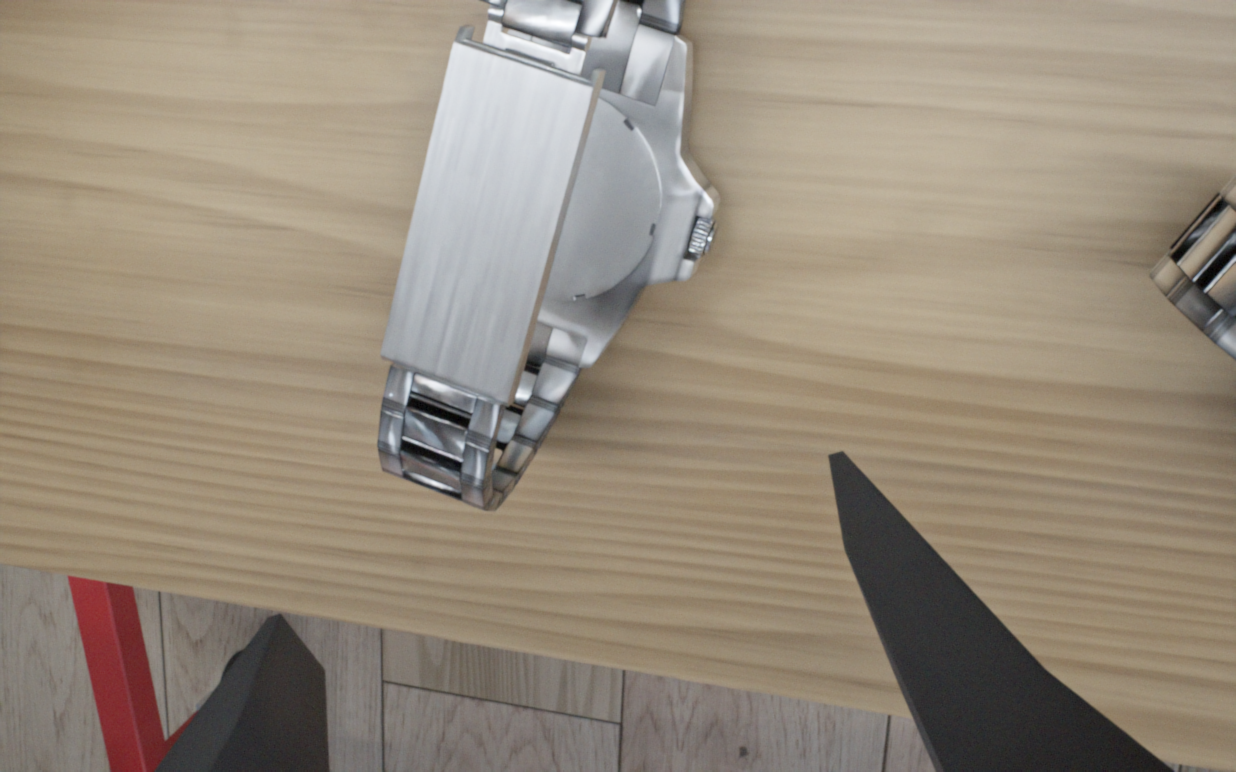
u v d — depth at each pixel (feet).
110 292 0.801
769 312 0.701
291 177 0.751
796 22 0.659
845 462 0.445
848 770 3.523
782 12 0.659
